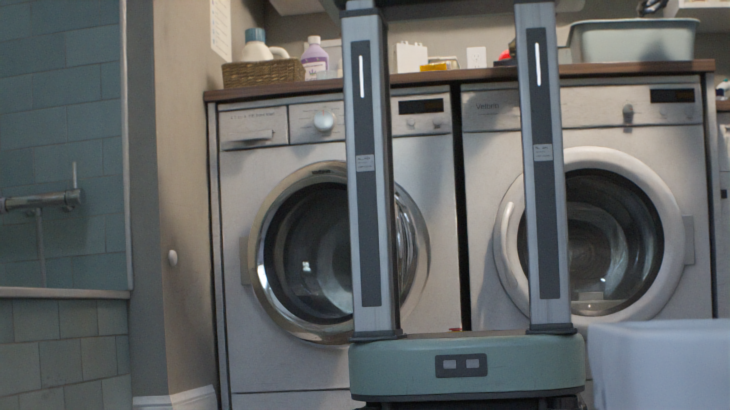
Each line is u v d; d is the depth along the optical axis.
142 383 2.344
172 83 2.385
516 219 2.553
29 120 2.294
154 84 2.260
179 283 2.437
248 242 2.634
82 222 2.307
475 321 2.643
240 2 3.033
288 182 2.566
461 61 3.287
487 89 2.570
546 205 1.781
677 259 2.517
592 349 0.545
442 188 2.613
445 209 2.618
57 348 1.940
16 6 2.266
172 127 2.388
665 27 2.511
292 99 2.627
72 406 2.005
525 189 1.786
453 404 1.847
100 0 2.242
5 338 1.721
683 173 2.536
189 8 2.513
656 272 2.538
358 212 1.830
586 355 2.620
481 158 2.592
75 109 2.278
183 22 2.465
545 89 1.756
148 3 2.239
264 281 2.627
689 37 2.514
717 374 0.333
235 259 2.696
